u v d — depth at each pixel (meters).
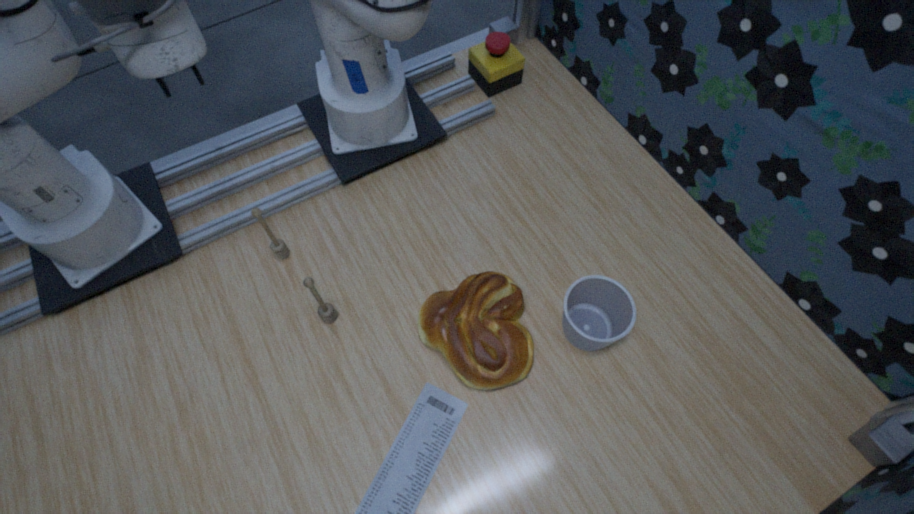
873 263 0.538
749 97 0.580
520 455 0.572
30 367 0.626
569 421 0.589
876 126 0.475
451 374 0.617
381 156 0.747
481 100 0.835
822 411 0.592
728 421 0.588
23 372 0.624
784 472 0.561
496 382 0.576
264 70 2.026
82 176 0.613
